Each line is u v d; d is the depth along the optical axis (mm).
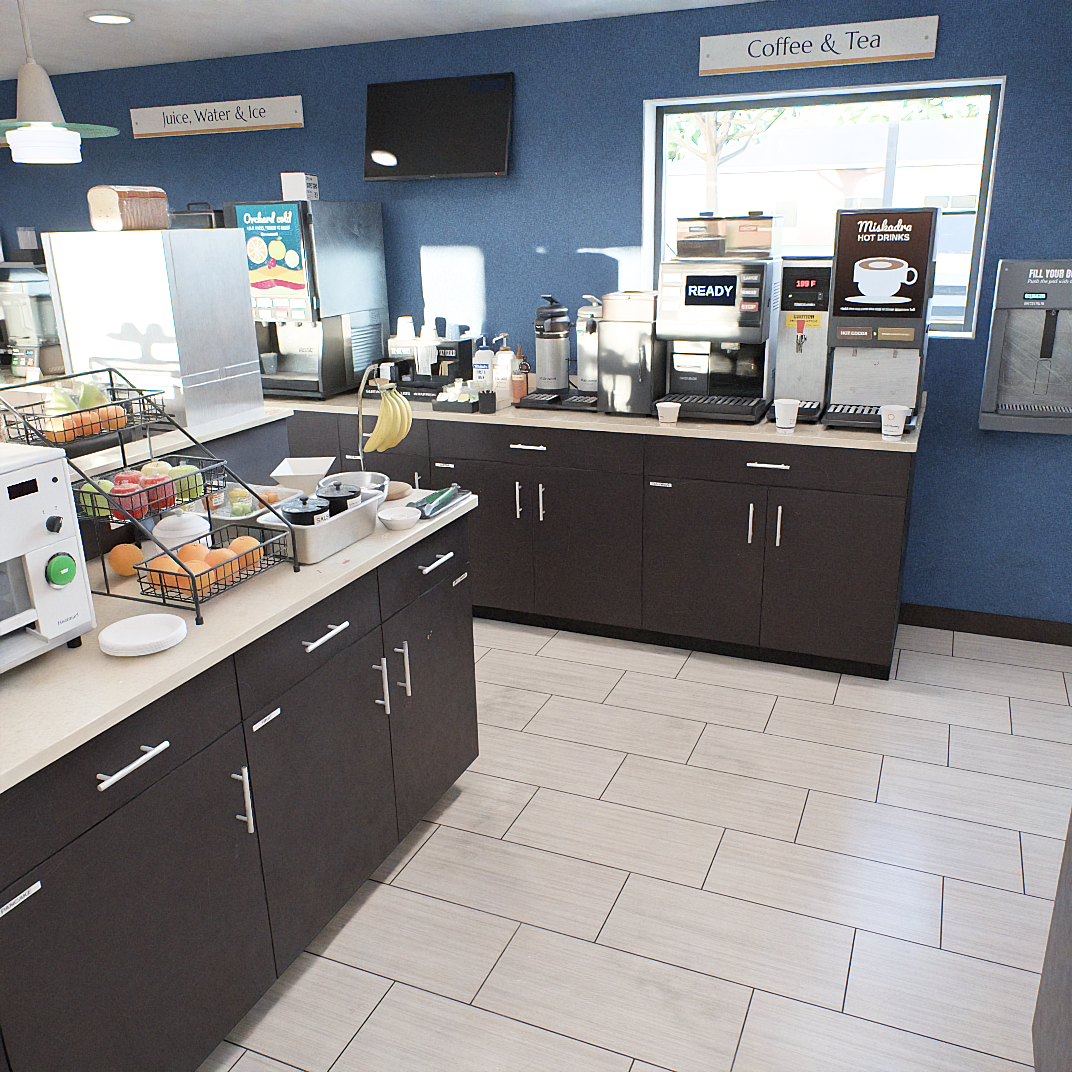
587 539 3863
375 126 4325
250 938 2022
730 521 3604
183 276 2578
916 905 2466
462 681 2834
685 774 3065
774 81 3706
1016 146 3461
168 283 2532
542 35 3995
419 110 4233
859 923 2408
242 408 2850
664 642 3970
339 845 2305
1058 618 3890
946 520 3946
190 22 3798
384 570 2361
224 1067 2036
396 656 2460
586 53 3948
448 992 2221
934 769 3063
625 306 3646
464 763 2907
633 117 3951
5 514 1611
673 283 3556
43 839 1505
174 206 4984
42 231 5388
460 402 3898
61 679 1680
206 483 2091
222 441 2653
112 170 5070
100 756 1593
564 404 3896
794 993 2197
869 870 2601
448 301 4532
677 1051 2051
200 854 1848
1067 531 3779
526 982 2245
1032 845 2689
